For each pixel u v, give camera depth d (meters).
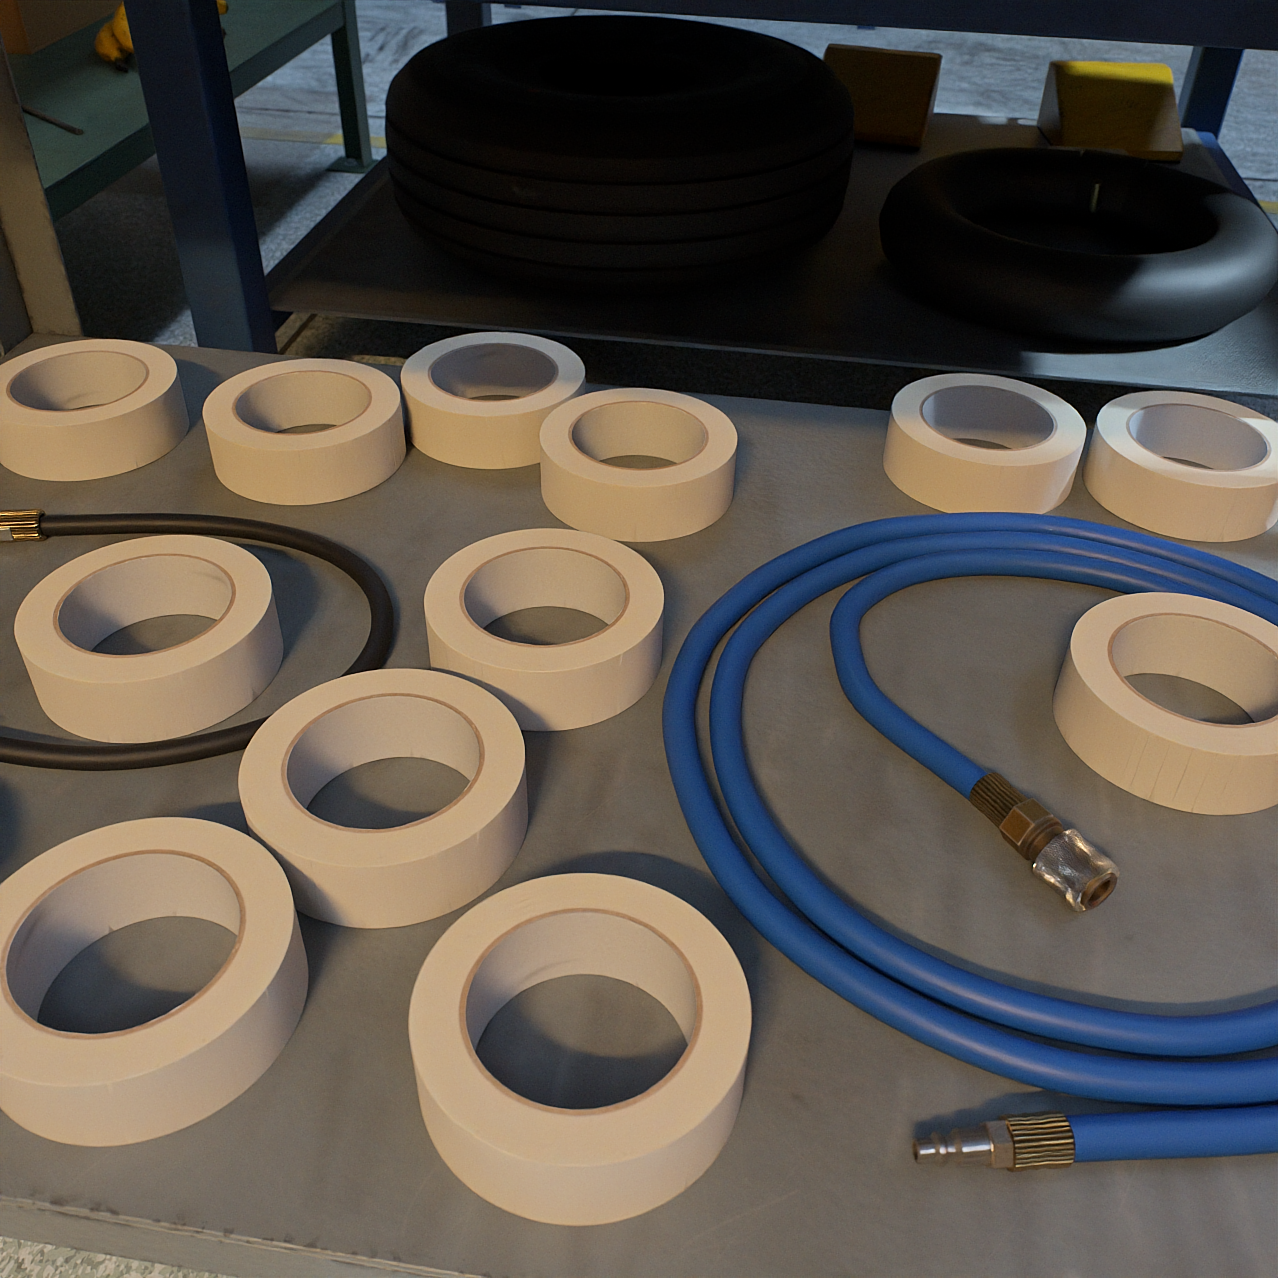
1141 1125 0.405
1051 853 0.489
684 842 0.516
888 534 0.681
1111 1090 0.420
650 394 0.747
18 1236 0.410
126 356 0.771
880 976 0.450
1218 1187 0.405
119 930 0.474
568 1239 0.387
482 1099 0.383
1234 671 0.587
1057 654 0.619
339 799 0.530
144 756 0.535
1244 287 1.031
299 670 0.596
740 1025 0.406
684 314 1.080
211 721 0.562
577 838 0.516
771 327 1.064
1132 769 0.537
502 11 2.522
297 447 0.688
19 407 0.716
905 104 1.460
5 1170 0.400
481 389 0.813
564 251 1.040
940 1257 0.385
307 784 0.523
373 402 0.731
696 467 0.681
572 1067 0.433
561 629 0.625
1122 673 0.604
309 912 0.479
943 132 1.508
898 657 0.614
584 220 1.019
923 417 0.732
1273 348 1.054
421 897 0.472
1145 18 0.791
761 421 0.798
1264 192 1.767
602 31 1.236
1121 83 1.456
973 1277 0.380
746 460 0.759
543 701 0.554
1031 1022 0.440
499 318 1.065
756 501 0.723
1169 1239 0.391
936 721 0.578
